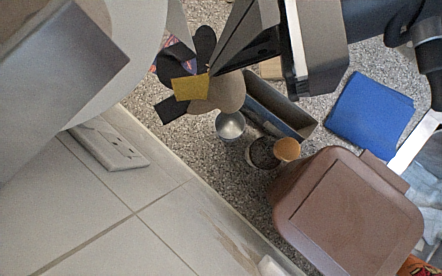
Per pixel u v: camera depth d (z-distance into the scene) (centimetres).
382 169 27.9
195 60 48.2
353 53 48.9
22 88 5.1
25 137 6.2
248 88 45.6
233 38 13.0
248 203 44.0
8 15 5.0
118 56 6.9
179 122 46.3
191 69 47.9
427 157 57.6
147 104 46.8
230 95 22.0
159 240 14.5
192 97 24.9
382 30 10.1
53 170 12.3
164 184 25.0
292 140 22.0
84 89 6.7
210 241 21.0
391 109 45.4
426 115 46.6
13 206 8.6
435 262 56.4
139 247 12.3
